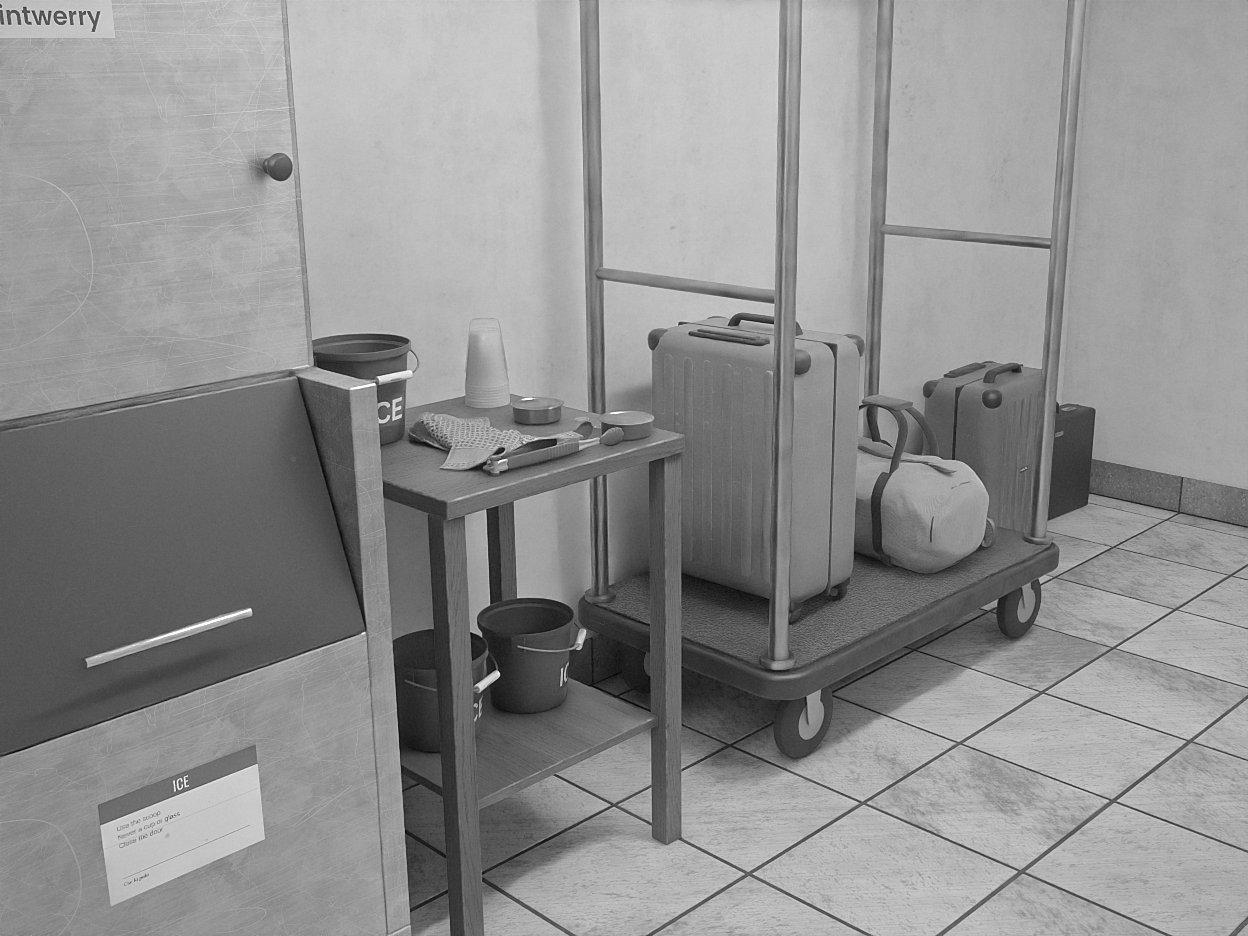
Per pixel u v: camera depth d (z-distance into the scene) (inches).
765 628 110.88
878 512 120.62
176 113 63.23
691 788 106.29
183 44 62.86
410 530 106.56
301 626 67.51
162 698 62.48
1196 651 129.24
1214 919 89.24
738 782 107.08
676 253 121.57
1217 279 159.44
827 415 107.93
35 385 61.04
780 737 108.12
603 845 98.73
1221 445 163.04
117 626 61.67
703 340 110.52
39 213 59.77
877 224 134.97
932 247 149.47
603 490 114.55
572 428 92.92
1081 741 112.68
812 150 132.08
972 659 128.24
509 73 104.99
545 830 100.74
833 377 107.61
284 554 67.55
